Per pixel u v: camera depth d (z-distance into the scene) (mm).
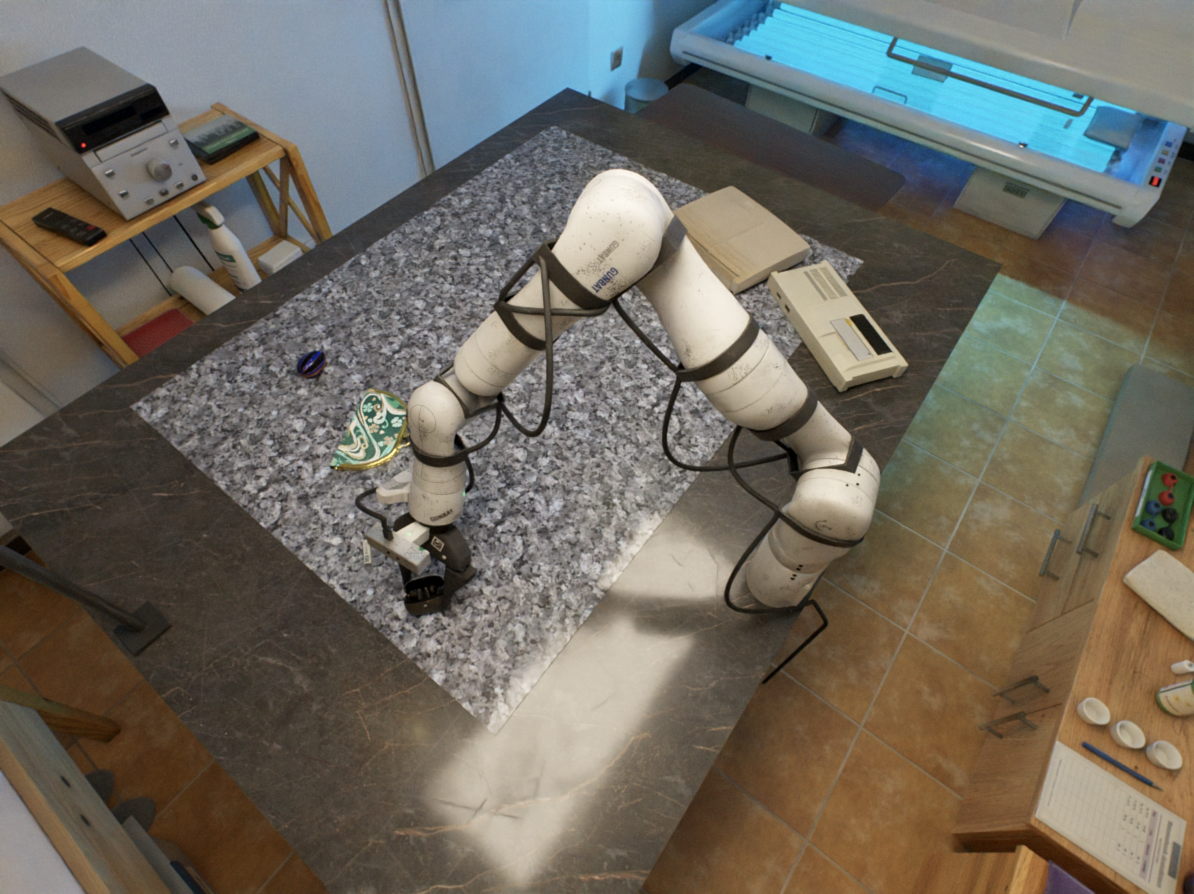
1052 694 1316
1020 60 2153
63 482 1081
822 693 1647
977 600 1796
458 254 1427
